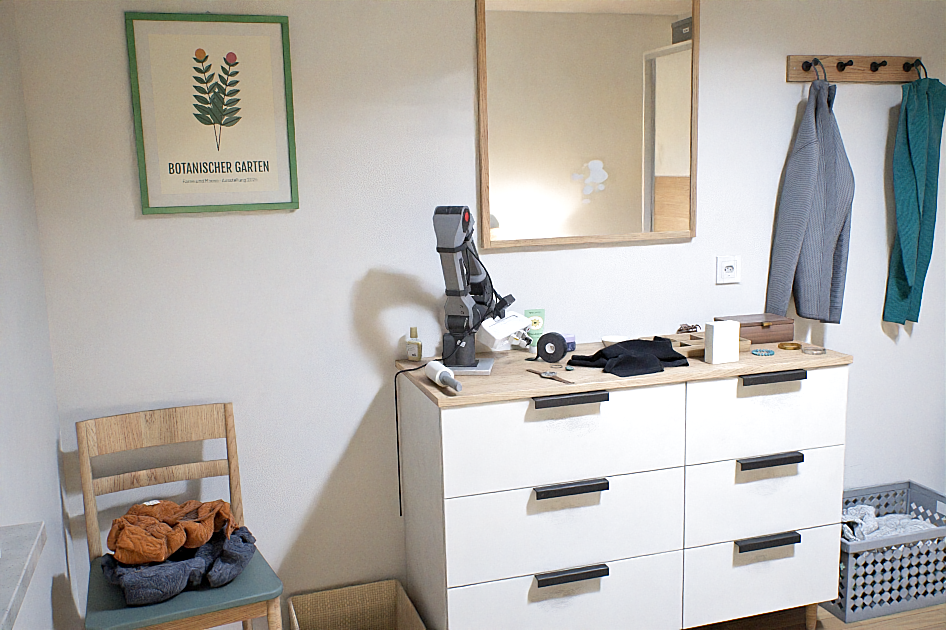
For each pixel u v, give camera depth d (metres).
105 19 2.260
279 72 2.389
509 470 2.270
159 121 2.320
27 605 1.809
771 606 2.587
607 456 2.348
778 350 2.620
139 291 2.384
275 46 2.375
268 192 2.431
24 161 2.166
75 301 2.341
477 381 2.337
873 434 3.199
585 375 2.373
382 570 2.716
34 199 2.264
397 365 2.595
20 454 1.855
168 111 2.322
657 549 2.440
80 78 2.264
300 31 2.404
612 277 2.795
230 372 2.488
